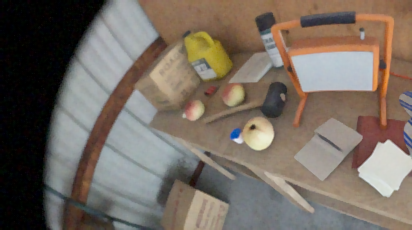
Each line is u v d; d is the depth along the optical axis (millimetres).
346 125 448
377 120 440
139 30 369
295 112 481
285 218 1337
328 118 461
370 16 228
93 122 331
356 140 409
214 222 1249
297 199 983
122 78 454
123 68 423
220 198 1452
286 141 451
